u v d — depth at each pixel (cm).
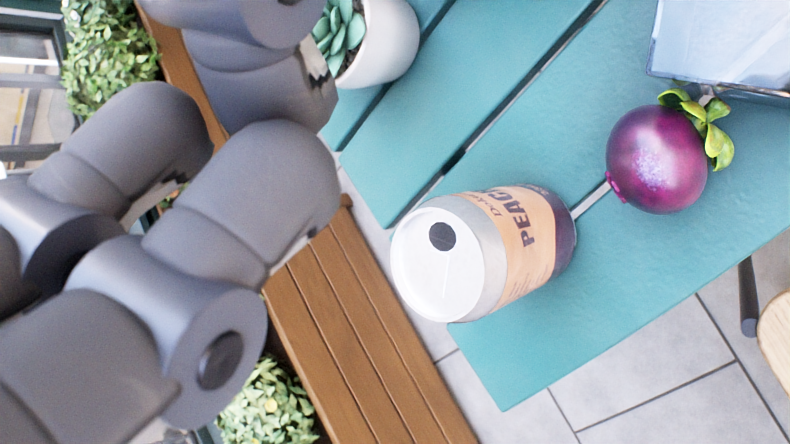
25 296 5.2
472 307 24.3
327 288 123.1
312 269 123.6
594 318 32.2
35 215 5.5
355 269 132.6
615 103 29.9
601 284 31.7
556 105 32.3
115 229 6.1
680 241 28.3
